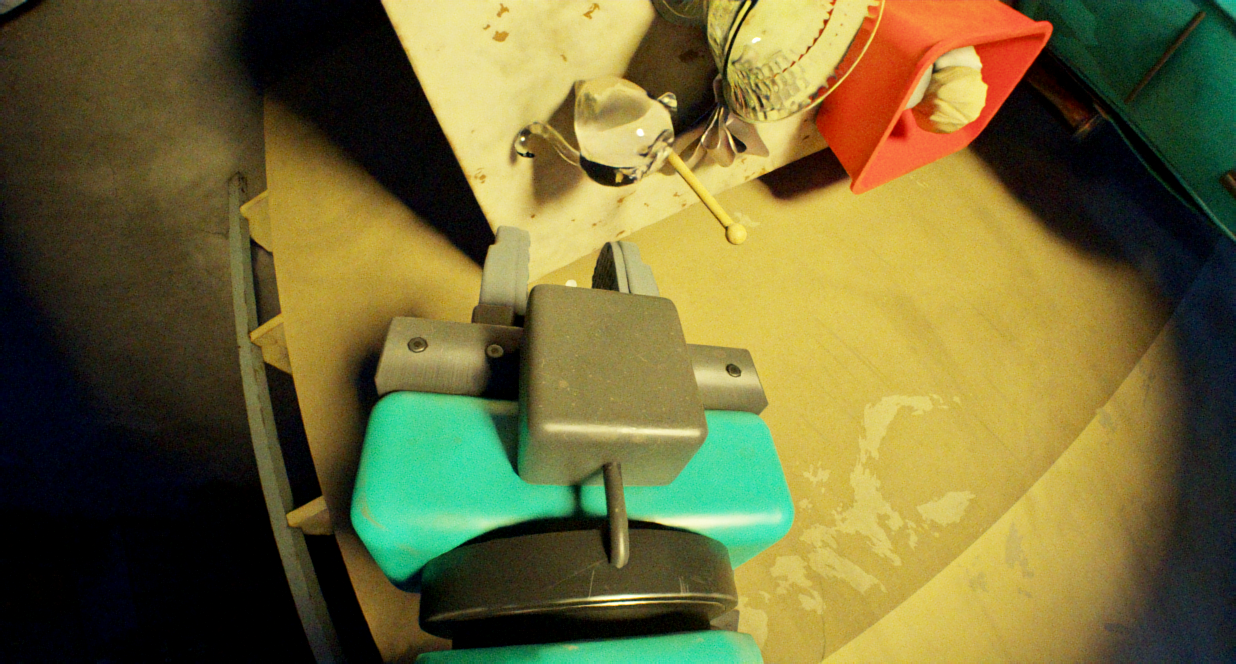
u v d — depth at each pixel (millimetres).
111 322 867
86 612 1338
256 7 580
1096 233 433
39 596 1005
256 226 814
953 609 313
